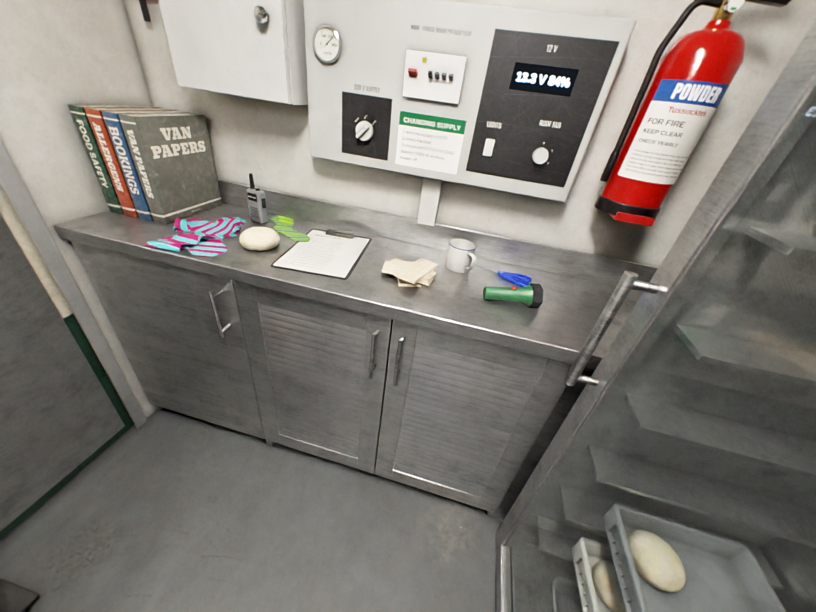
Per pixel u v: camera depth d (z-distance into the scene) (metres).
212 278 0.943
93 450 1.244
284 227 1.149
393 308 0.817
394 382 0.920
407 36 0.814
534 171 0.897
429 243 1.160
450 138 0.906
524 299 0.873
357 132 0.941
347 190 1.146
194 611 0.957
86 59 0.955
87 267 1.052
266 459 1.350
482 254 1.134
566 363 0.800
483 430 1.002
